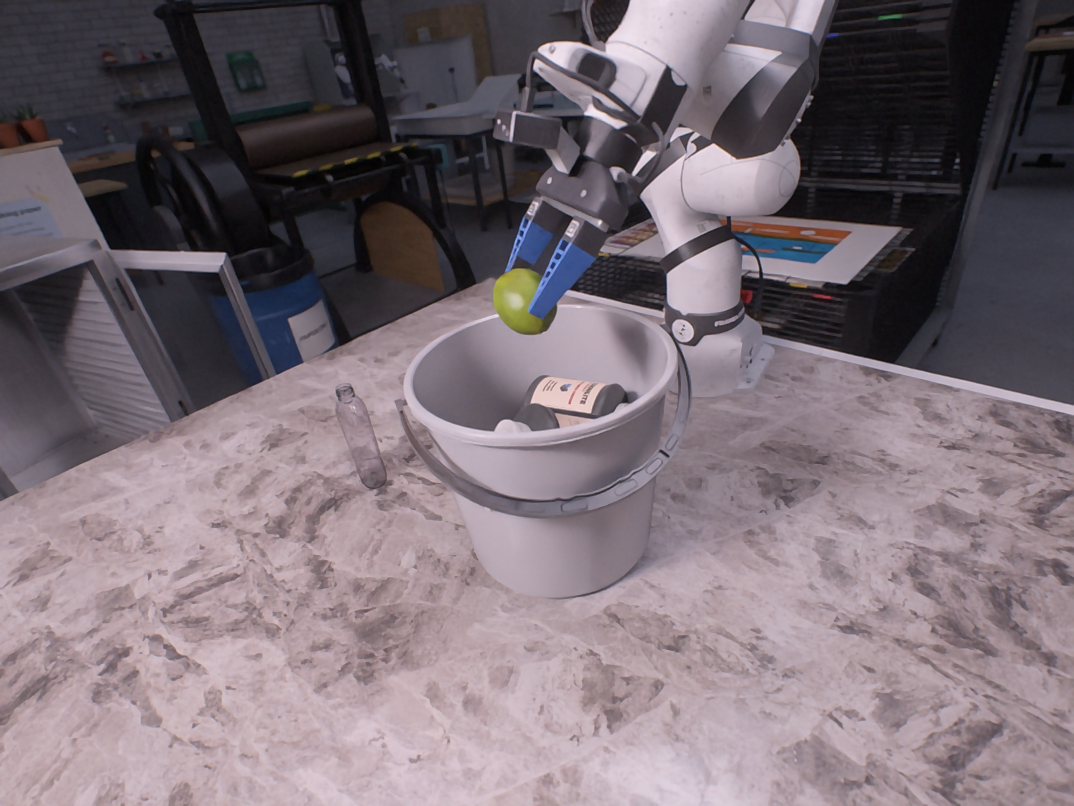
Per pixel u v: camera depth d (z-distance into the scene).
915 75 1.705
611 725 0.515
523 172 5.624
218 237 2.648
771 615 0.588
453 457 0.549
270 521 0.810
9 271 1.560
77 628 0.688
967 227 2.212
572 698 0.541
